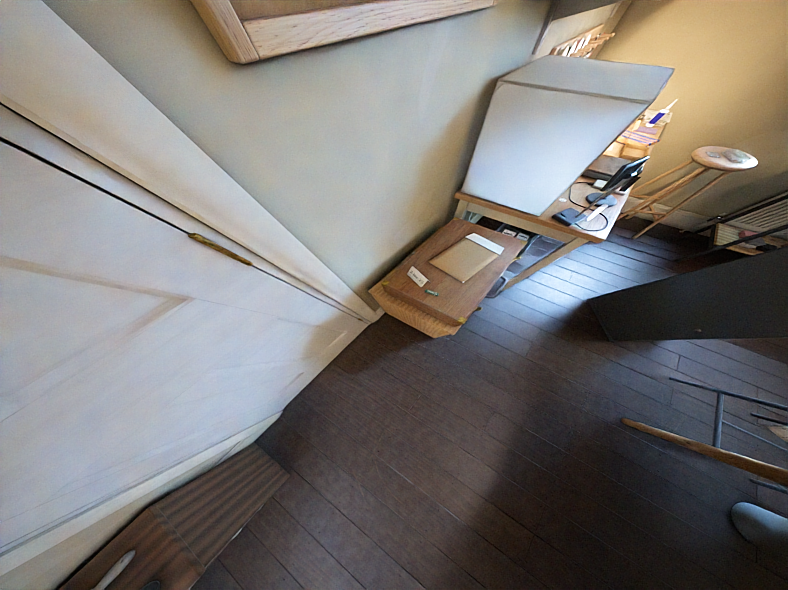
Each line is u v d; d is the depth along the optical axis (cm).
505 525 80.8
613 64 50.3
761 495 84.3
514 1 37.5
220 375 45.1
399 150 40.6
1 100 11.4
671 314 89.9
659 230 163.5
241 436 77.7
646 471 88.6
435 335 101.4
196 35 15.1
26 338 19.6
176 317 28.5
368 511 83.3
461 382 107.8
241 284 33.2
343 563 76.3
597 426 97.1
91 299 21.3
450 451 93.0
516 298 133.3
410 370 111.2
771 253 64.8
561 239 76.1
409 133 39.5
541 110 46.3
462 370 110.9
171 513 58.3
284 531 80.7
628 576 73.9
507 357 114.1
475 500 84.6
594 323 123.7
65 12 11.5
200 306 30.2
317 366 99.3
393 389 106.5
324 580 74.3
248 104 19.7
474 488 86.5
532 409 101.1
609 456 91.4
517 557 76.5
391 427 97.9
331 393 105.8
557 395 104.1
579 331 121.3
